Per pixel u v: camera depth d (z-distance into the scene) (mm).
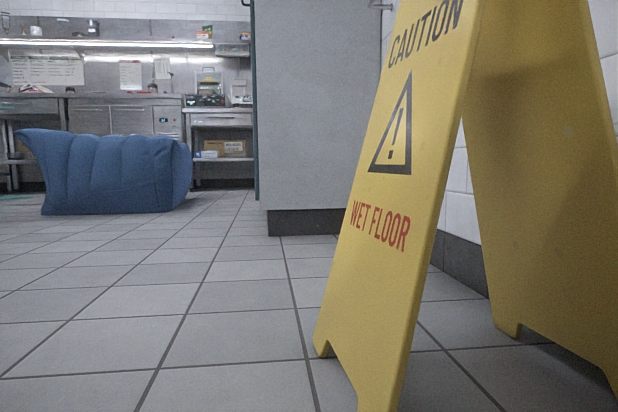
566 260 471
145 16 4188
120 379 524
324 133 1486
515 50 458
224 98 3836
